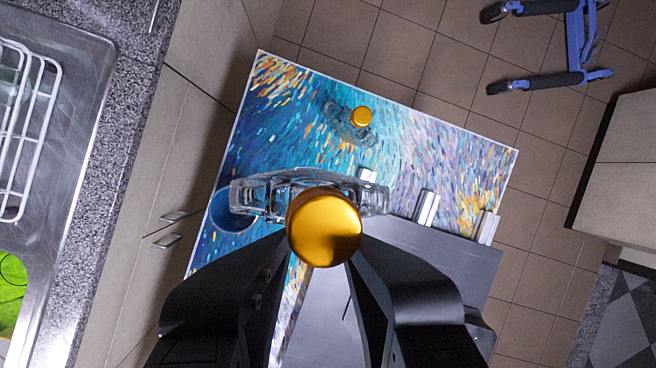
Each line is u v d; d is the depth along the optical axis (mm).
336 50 1361
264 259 90
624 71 1563
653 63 1583
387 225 519
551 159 1550
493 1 1439
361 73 1385
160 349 61
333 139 531
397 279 74
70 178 446
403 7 1385
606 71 1389
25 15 419
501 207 1535
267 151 518
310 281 509
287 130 519
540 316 1620
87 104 440
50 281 453
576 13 1401
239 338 66
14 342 454
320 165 532
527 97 1504
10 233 447
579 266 1626
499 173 578
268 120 513
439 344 63
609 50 1542
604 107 1565
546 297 1615
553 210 1577
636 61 1568
